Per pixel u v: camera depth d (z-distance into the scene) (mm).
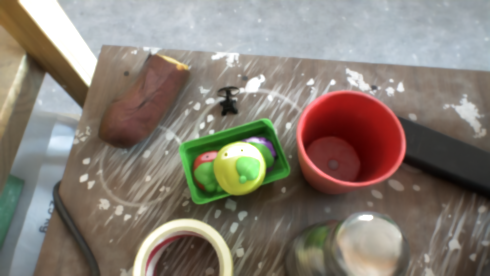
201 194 380
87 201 427
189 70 497
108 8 1124
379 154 387
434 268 392
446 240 403
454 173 411
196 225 367
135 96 417
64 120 747
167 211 421
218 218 417
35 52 524
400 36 1062
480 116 462
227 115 469
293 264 312
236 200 425
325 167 430
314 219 414
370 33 1068
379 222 205
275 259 398
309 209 419
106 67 502
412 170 435
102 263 400
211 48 1057
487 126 456
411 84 482
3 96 498
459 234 405
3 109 491
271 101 476
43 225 674
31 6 446
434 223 410
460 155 419
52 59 538
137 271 350
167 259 400
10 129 507
